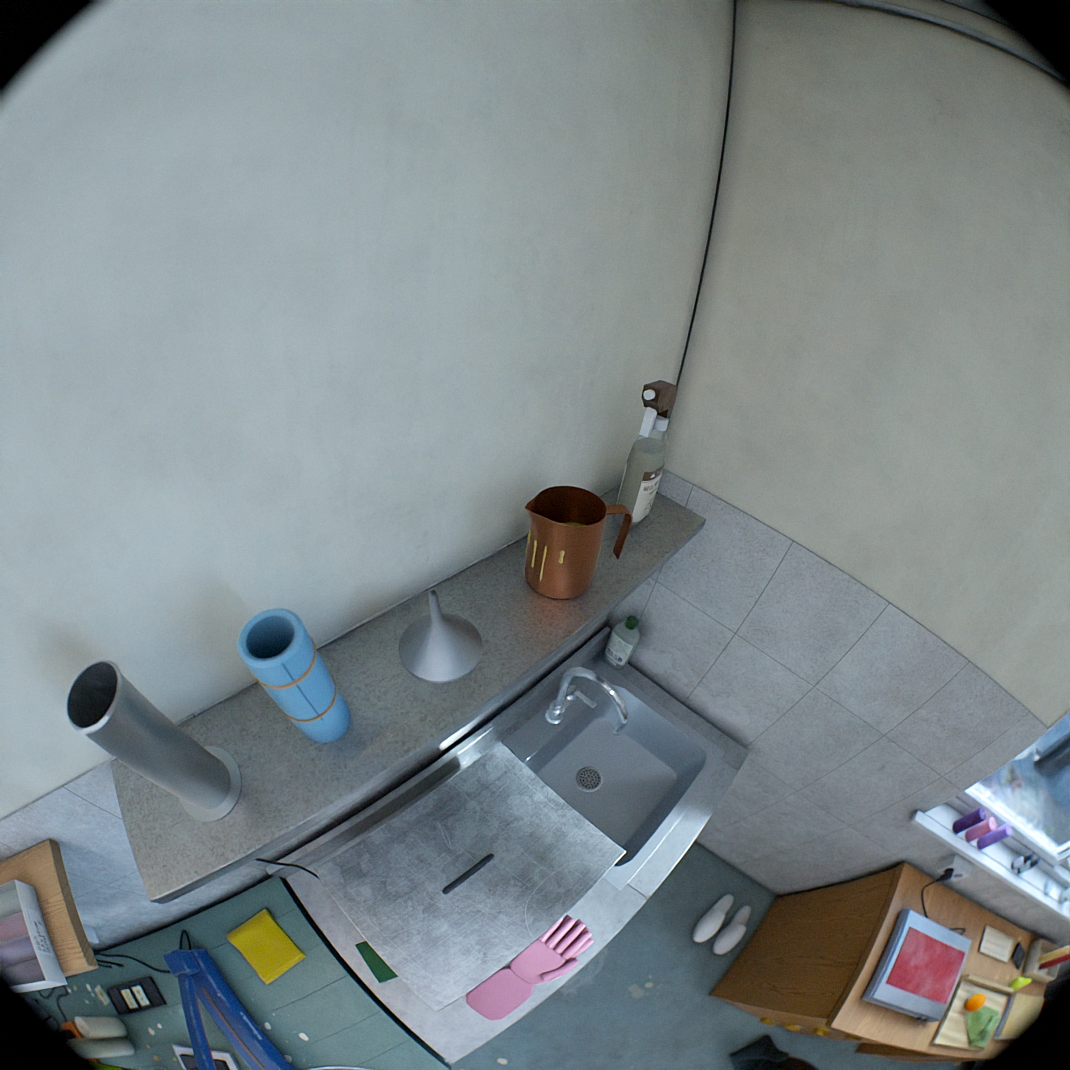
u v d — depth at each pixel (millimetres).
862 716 674
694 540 881
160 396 187
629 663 1224
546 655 458
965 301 292
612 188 367
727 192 489
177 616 266
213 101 83
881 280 388
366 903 412
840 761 745
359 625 457
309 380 277
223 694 339
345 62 119
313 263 223
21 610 126
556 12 153
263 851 233
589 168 328
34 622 139
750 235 509
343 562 399
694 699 1072
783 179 407
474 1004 396
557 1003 765
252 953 362
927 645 523
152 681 259
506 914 436
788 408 615
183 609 270
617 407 641
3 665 107
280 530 323
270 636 286
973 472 386
